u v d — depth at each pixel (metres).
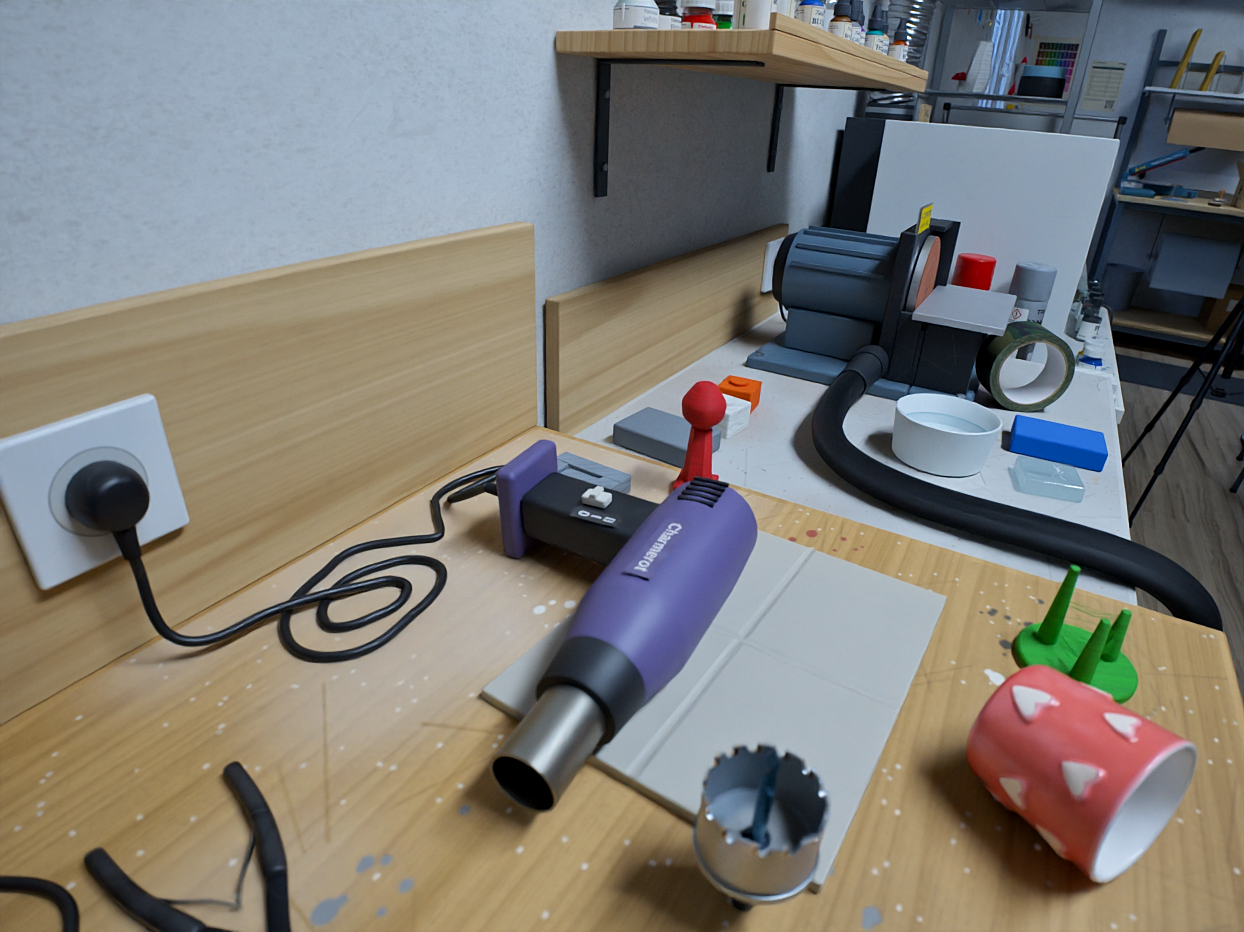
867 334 0.995
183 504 0.410
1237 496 2.595
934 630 0.464
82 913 0.276
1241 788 0.354
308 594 0.450
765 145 1.112
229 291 0.408
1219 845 0.324
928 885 0.307
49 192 0.334
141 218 0.376
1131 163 4.402
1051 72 1.719
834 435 0.732
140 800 0.325
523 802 0.317
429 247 0.535
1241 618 1.926
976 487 0.732
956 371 0.909
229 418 0.430
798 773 0.281
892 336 0.935
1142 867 0.314
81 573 0.368
